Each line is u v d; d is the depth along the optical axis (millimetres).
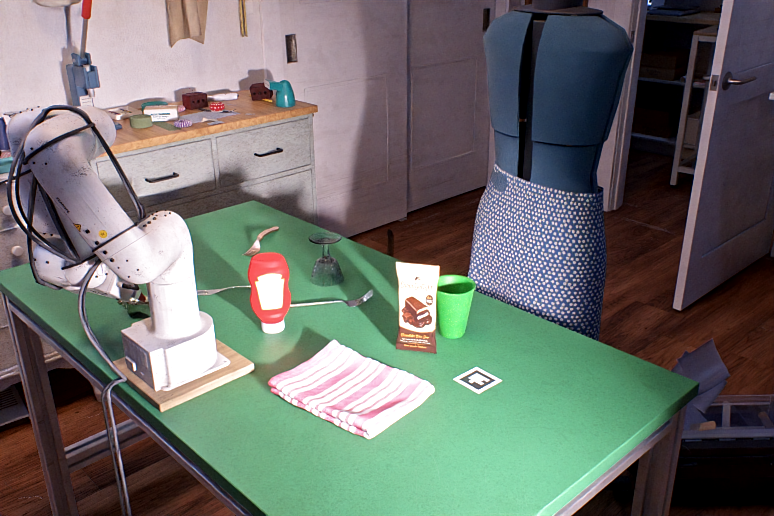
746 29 2798
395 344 1441
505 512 1029
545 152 1657
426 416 1230
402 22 3727
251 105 2893
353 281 1697
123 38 2781
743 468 2028
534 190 1699
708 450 2001
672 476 1383
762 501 2101
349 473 1105
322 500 1054
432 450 1151
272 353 1416
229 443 1173
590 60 1531
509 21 1645
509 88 1663
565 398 1272
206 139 2629
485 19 4223
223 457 1142
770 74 3042
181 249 1238
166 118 2669
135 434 2107
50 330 1534
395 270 1748
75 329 1511
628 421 1212
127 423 2104
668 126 5159
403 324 1389
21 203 1244
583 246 1689
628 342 2917
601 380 1320
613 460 1151
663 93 5486
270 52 3205
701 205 2956
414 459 1132
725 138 2954
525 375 1337
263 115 2740
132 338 1290
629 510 2090
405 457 1136
